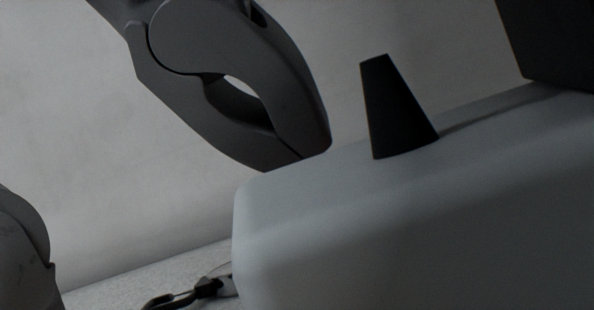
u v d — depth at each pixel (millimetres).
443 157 491
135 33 708
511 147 462
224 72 705
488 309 456
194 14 699
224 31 699
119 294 1053
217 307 863
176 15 701
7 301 663
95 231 1170
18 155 1176
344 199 477
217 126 714
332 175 552
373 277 461
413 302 460
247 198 585
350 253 462
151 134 1155
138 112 1155
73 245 1174
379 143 547
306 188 541
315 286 465
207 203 1151
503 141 478
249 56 700
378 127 546
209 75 718
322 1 1121
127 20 720
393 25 1113
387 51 1116
